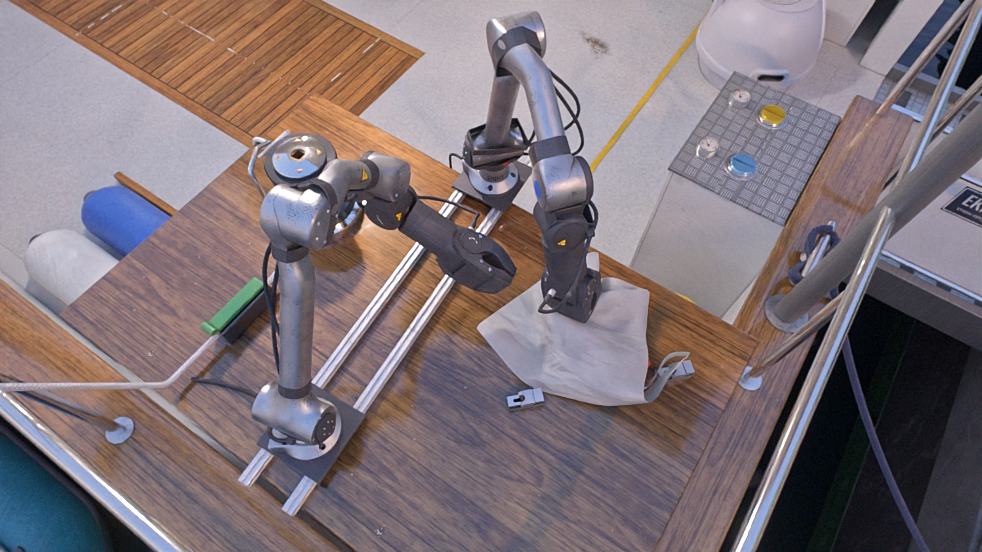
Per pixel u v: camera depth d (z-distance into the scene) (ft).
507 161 3.922
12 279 6.857
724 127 5.517
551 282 3.125
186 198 7.426
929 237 6.477
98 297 3.791
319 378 3.496
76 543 8.002
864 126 5.459
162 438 4.021
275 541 3.730
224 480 3.898
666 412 3.492
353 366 3.597
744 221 5.270
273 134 4.457
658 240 6.196
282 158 3.610
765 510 2.492
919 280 6.841
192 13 9.042
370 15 9.100
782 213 5.063
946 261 6.583
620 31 9.017
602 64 8.674
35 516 8.037
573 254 2.892
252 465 3.248
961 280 6.658
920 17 7.839
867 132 5.425
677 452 3.383
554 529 3.179
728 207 5.254
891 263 7.135
